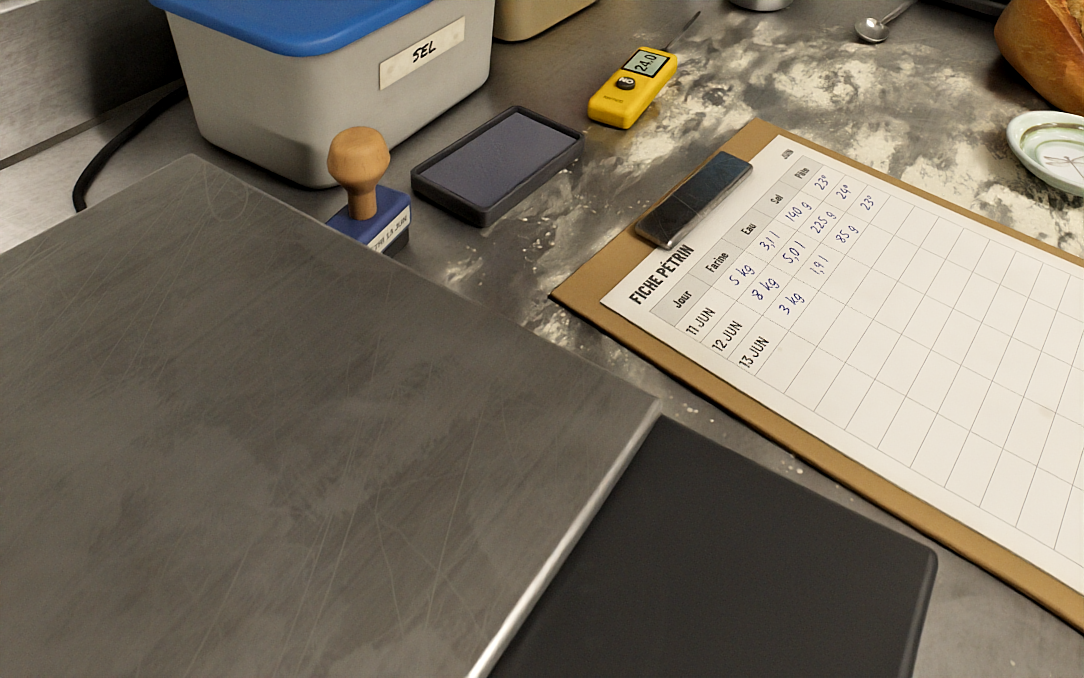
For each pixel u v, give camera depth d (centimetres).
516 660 20.8
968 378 41.8
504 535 22.5
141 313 28.2
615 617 21.9
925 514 35.1
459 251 47.8
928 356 42.9
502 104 61.7
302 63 46.5
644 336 42.8
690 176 53.6
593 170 55.4
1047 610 32.2
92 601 20.4
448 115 59.9
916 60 73.3
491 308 44.2
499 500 23.5
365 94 50.8
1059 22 65.8
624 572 23.1
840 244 50.1
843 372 41.6
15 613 20.4
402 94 54.1
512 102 62.0
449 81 58.6
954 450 38.0
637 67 64.4
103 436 24.0
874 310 45.5
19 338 26.8
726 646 21.5
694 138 59.7
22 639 20.0
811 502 25.4
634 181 54.7
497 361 27.8
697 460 26.4
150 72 58.5
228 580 20.8
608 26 74.4
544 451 25.0
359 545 21.9
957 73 71.8
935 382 41.5
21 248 30.3
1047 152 60.2
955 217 53.3
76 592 20.6
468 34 58.9
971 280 48.2
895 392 40.7
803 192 54.3
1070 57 64.5
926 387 41.1
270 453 24.0
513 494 23.7
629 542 23.9
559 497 23.7
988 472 37.0
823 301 45.8
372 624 20.2
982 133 63.5
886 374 41.7
